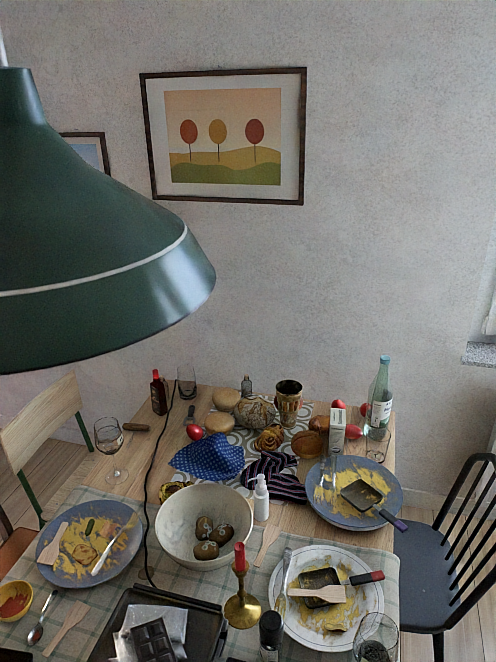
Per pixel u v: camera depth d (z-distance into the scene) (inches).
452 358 72.54
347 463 55.42
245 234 72.50
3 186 15.06
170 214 19.12
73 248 14.55
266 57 60.50
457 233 64.05
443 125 58.60
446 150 59.80
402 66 56.88
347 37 57.04
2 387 104.54
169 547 45.32
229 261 75.32
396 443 82.61
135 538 47.43
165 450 59.99
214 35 60.91
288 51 59.50
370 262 69.21
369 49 57.00
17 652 37.56
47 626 40.12
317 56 58.88
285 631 38.60
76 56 66.90
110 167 73.43
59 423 70.48
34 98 15.91
